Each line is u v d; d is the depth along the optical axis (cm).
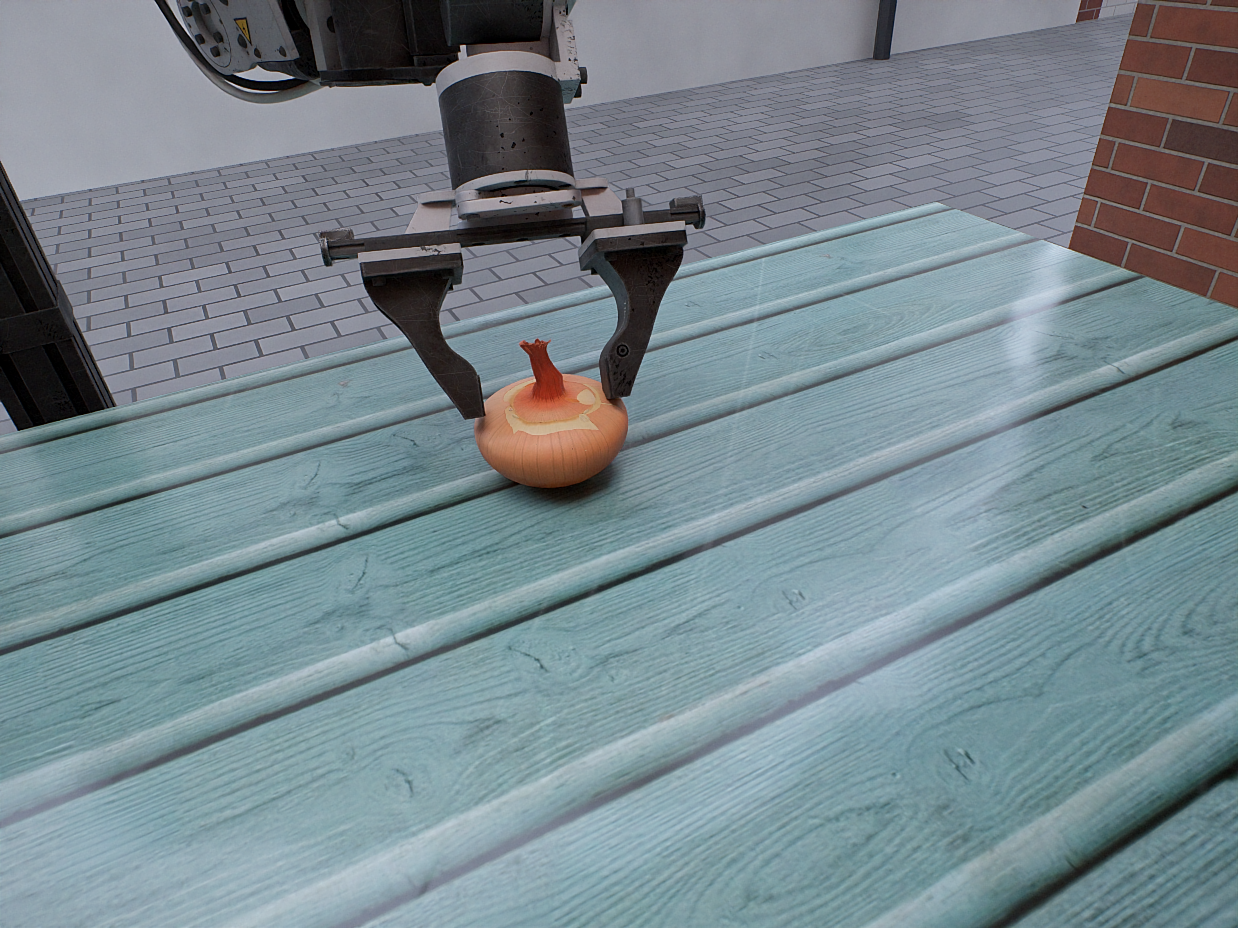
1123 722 27.6
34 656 32.4
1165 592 32.3
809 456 40.9
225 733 29.0
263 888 24.4
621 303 39.1
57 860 25.4
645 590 33.8
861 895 23.4
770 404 45.0
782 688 29.4
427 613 33.3
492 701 29.5
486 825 25.7
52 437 45.8
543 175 35.3
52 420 63.0
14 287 58.3
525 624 32.5
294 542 37.3
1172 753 26.6
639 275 37.7
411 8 39.6
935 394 45.0
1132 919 22.5
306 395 48.3
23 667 31.9
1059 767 26.3
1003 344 49.3
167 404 48.2
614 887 23.9
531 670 30.6
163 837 25.8
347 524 38.2
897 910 23.0
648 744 27.8
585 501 38.8
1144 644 30.2
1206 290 196.9
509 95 34.6
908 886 23.5
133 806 26.8
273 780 27.3
